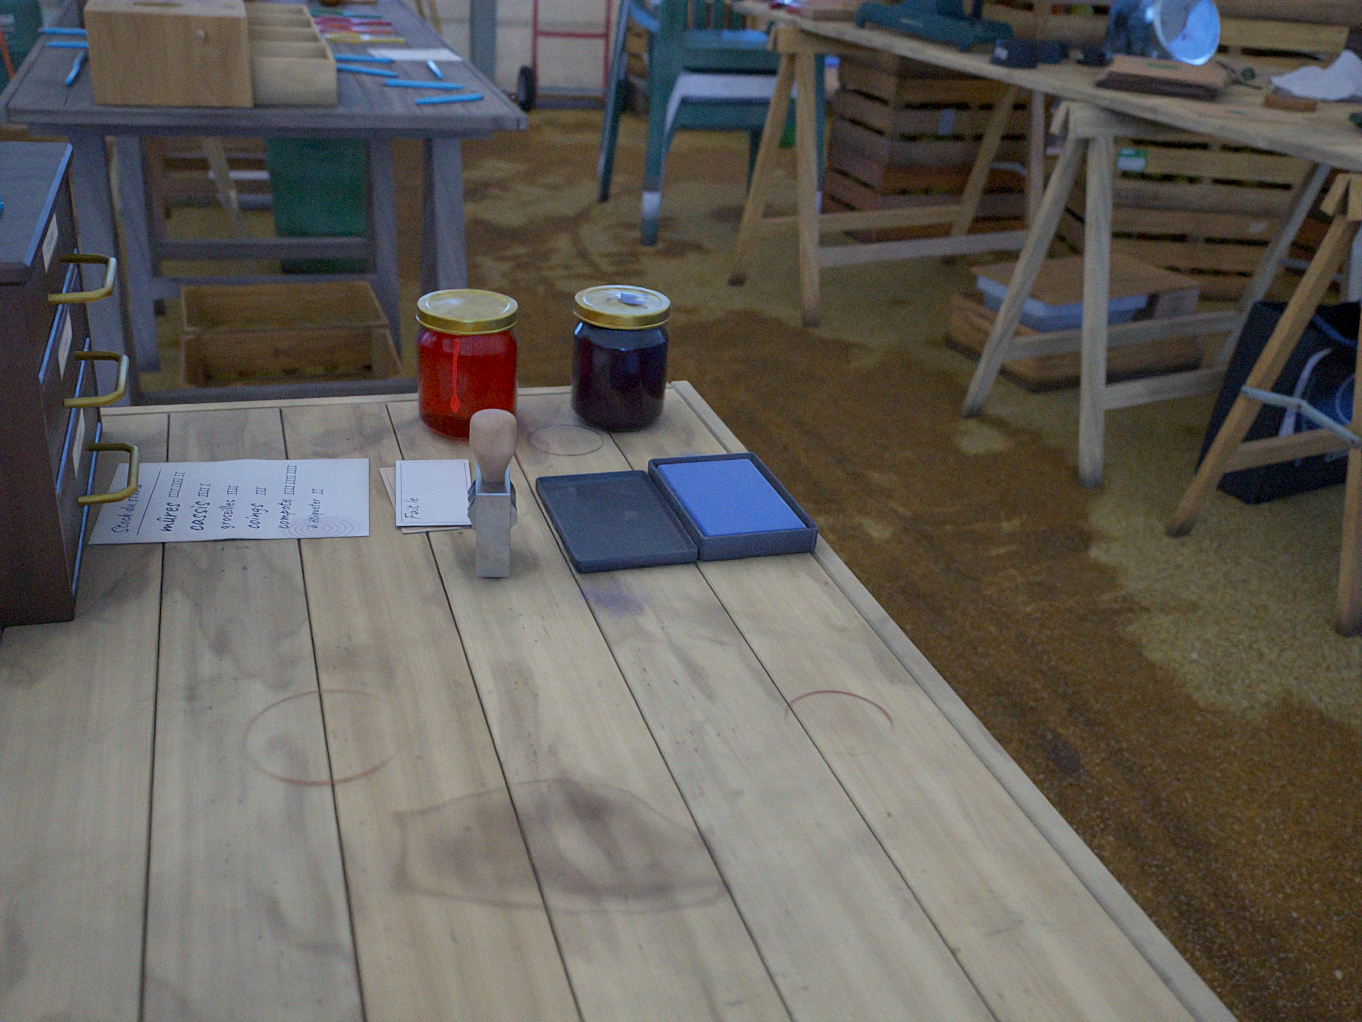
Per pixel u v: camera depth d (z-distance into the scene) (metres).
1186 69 2.719
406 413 0.916
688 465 0.839
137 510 0.760
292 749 0.576
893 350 3.455
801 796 0.573
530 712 0.614
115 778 0.551
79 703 0.595
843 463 2.781
